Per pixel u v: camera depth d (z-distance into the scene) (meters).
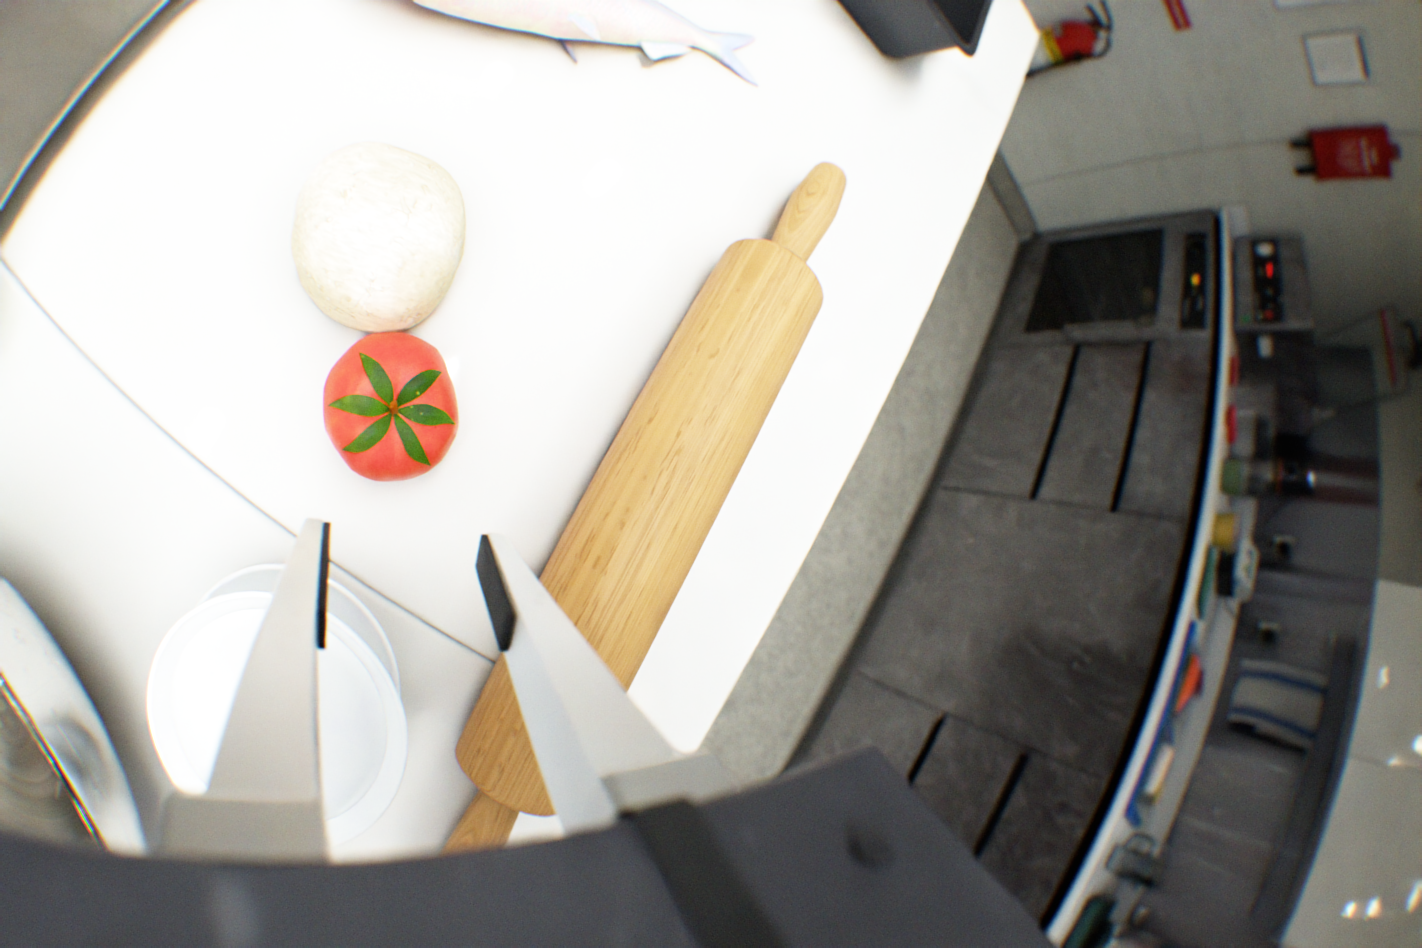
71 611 0.140
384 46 0.198
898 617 1.556
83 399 0.143
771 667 1.487
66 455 0.139
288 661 0.075
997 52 0.479
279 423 0.198
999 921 0.055
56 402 0.134
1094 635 1.101
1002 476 1.553
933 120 0.412
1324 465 1.189
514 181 0.244
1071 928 0.847
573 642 0.112
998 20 0.484
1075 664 1.100
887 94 0.379
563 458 0.271
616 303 0.279
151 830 0.156
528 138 0.245
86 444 0.145
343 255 0.173
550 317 0.261
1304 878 0.628
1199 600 0.995
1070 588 1.212
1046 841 0.915
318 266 0.172
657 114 0.280
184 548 0.176
